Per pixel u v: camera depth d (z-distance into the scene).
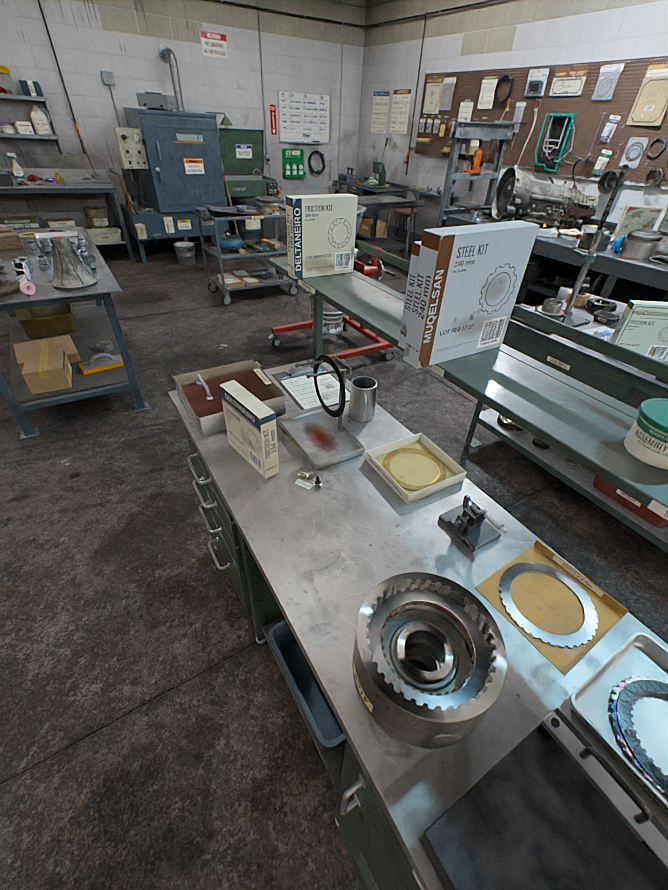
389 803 0.640
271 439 1.119
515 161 4.969
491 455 2.757
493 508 1.137
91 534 2.107
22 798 1.316
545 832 0.582
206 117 5.230
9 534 2.088
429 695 0.618
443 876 0.558
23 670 1.599
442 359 0.869
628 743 0.707
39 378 2.655
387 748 0.694
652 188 3.975
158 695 1.547
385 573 0.957
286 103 6.375
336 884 1.197
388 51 6.145
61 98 5.155
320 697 1.443
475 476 2.584
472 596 0.721
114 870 1.203
